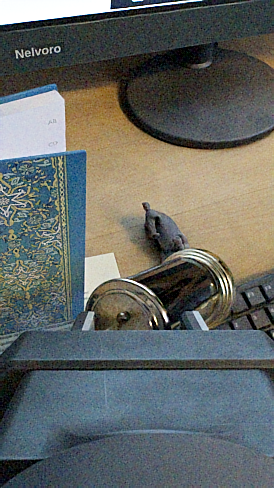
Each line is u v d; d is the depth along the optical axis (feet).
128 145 1.596
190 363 0.443
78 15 1.241
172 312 0.718
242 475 0.227
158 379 0.421
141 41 1.400
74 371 0.435
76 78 1.757
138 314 0.682
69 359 0.442
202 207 1.486
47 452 0.320
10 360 0.441
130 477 0.217
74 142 1.571
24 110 0.677
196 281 0.839
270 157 1.656
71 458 0.242
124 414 0.366
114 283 0.708
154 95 1.681
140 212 1.441
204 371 0.437
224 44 2.014
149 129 1.621
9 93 1.663
